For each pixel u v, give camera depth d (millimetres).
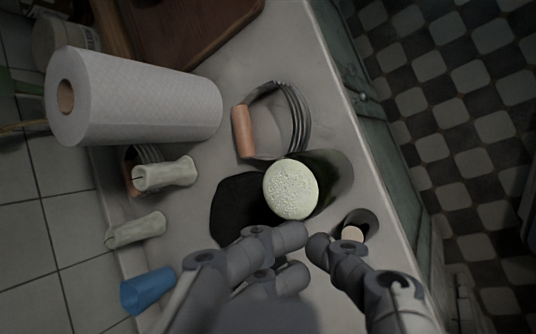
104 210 641
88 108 315
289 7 417
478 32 973
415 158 1110
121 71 347
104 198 644
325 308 425
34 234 534
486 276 1017
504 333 1002
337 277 125
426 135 1083
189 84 444
